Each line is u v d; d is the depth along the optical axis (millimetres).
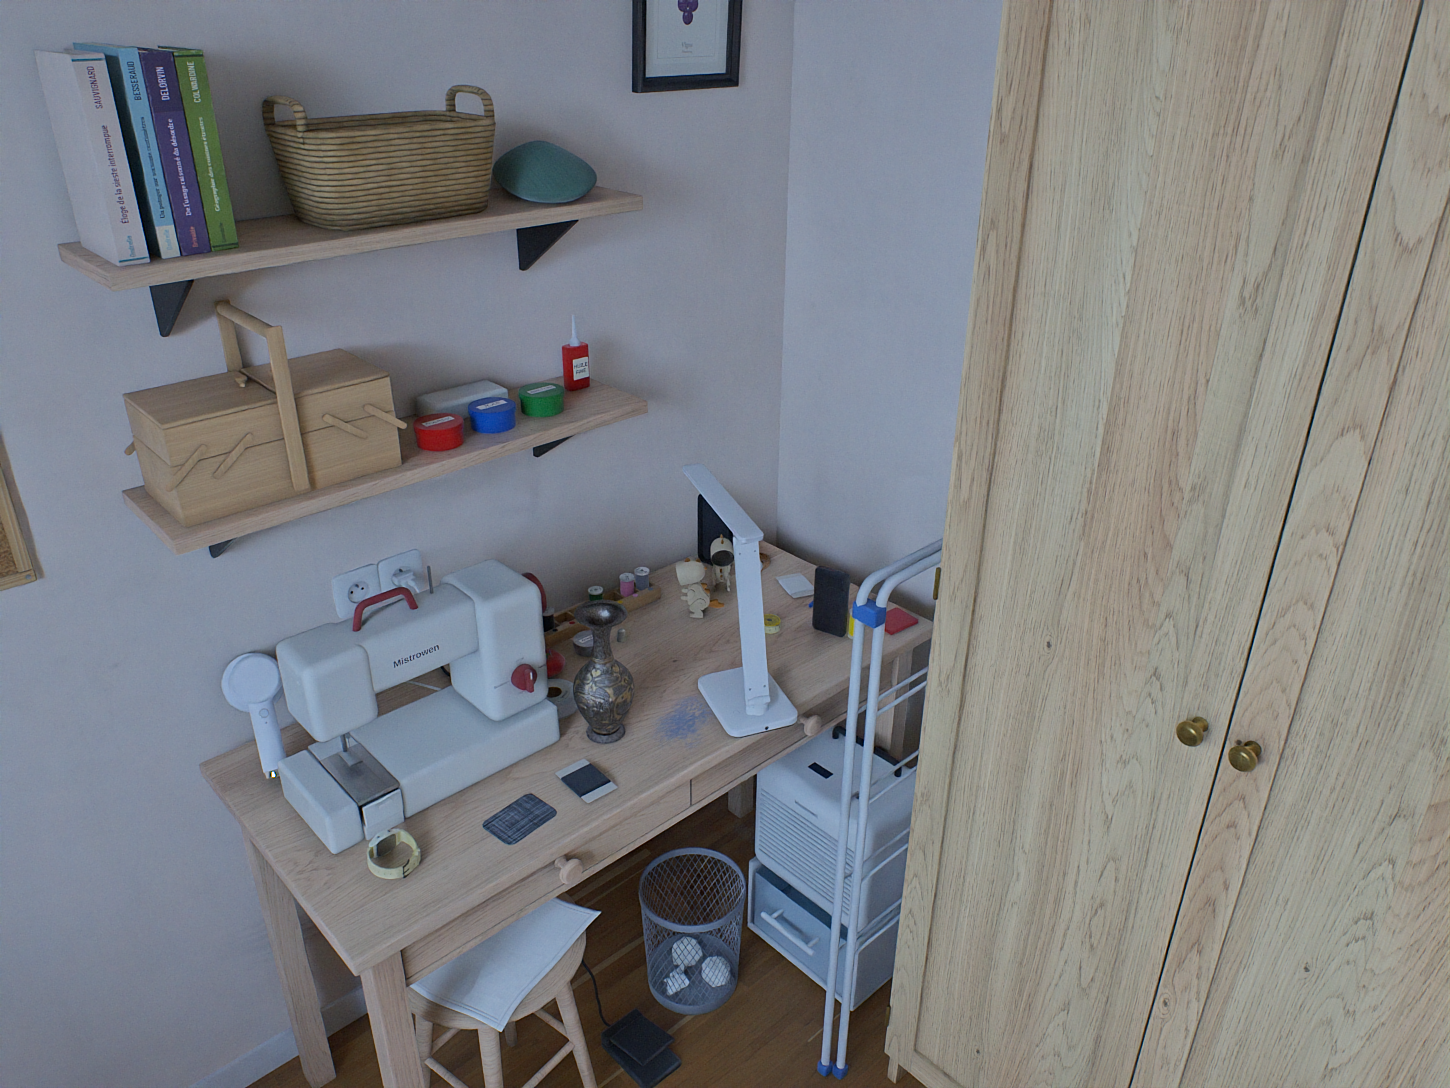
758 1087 2006
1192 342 1162
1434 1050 1200
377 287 1658
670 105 1922
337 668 1440
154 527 1412
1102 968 1529
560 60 1742
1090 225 1207
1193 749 1304
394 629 1508
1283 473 1125
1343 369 1052
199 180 1270
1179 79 1089
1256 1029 1368
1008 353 1337
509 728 1658
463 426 1650
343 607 1796
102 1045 1767
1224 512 1194
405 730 1649
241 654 1707
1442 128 933
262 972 1943
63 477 1441
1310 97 1008
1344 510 1091
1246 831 1284
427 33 1578
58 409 1409
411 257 1680
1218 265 1117
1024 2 1176
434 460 1600
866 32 1942
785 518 2506
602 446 2082
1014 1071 1735
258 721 1634
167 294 1384
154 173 1234
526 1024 2124
